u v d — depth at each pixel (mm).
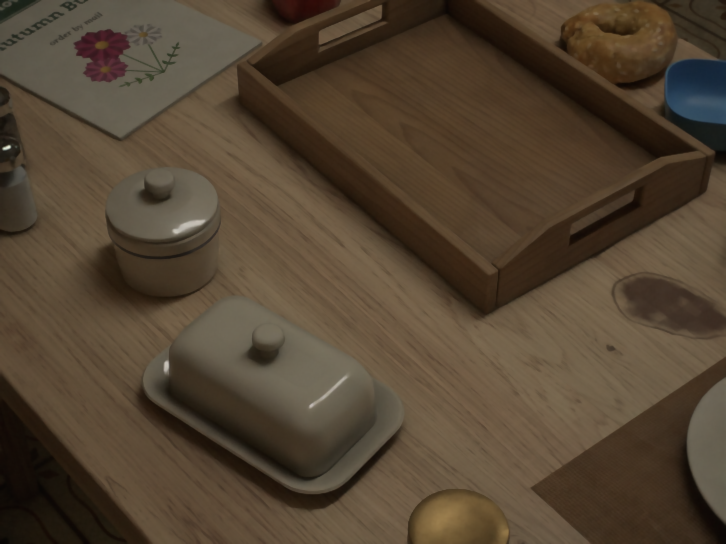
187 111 1320
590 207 1129
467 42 1389
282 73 1329
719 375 1075
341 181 1227
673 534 964
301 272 1159
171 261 1105
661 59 1333
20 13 1432
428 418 1044
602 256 1174
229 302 1047
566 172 1241
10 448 1844
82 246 1181
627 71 1331
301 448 975
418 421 1041
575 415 1046
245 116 1314
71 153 1273
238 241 1186
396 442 1027
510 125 1291
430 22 1415
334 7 1417
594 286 1148
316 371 995
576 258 1161
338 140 1216
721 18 2797
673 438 1027
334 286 1147
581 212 1125
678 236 1193
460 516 862
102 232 1194
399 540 963
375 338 1104
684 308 1128
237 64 1299
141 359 1086
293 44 1317
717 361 1087
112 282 1149
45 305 1129
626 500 985
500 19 1359
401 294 1140
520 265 1112
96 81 1346
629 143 1272
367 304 1132
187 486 996
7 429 1820
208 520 975
